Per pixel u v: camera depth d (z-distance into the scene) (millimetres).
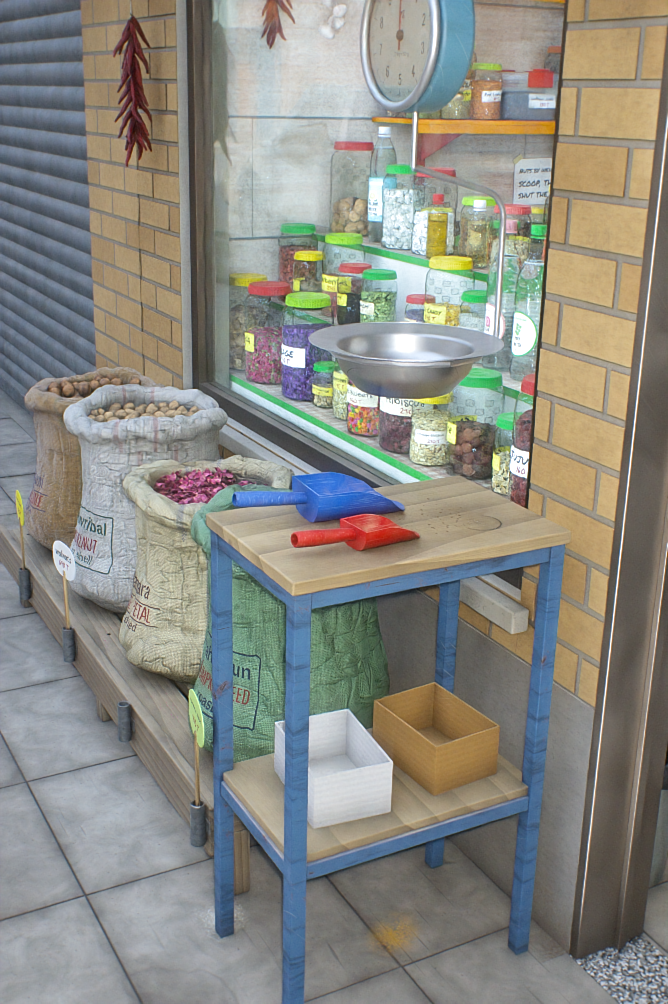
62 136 4125
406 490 1857
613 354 1648
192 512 2214
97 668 2423
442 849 2140
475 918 2018
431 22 1397
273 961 1907
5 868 2115
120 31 3207
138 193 3255
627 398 1635
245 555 1621
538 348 1840
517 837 1880
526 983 1871
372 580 1554
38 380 4869
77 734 2561
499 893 2083
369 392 1588
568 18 1636
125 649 2392
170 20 2890
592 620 1769
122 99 2979
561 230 1710
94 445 2565
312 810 1709
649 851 1928
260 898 2054
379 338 1700
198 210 2989
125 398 2768
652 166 1533
